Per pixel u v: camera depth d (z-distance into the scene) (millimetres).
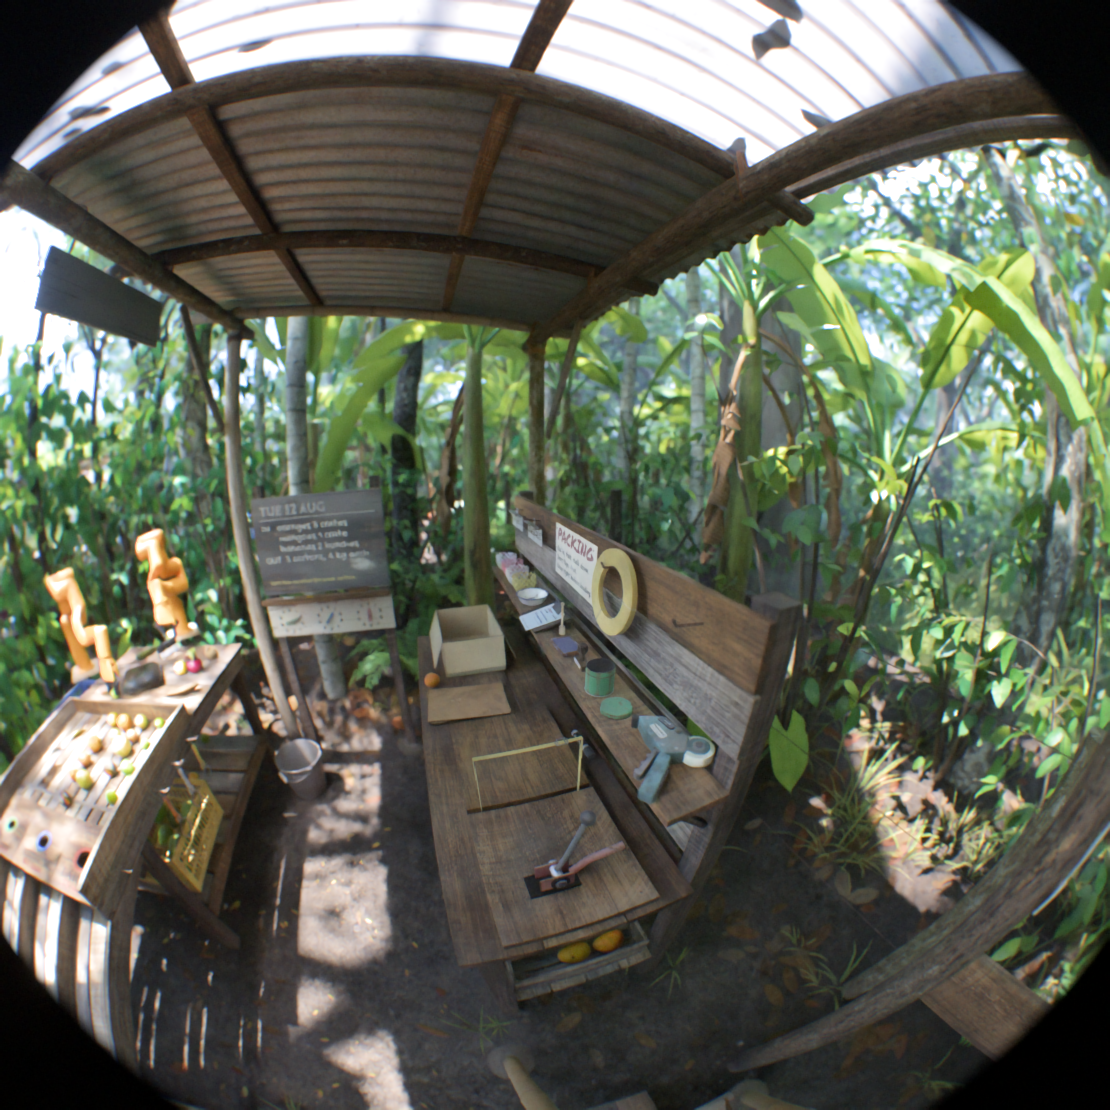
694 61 281
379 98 374
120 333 542
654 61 305
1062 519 723
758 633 531
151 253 611
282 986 623
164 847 805
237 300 1224
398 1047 534
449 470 2808
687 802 593
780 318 1644
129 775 644
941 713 1246
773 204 568
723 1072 423
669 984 841
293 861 1233
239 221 674
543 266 1080
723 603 604
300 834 1396
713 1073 430
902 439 1421
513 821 885
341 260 1080
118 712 905
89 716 822
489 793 978
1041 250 444
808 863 1195
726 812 630
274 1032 407
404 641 2809
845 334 1330
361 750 2081
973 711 1149
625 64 318
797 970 762
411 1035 597
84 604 924
